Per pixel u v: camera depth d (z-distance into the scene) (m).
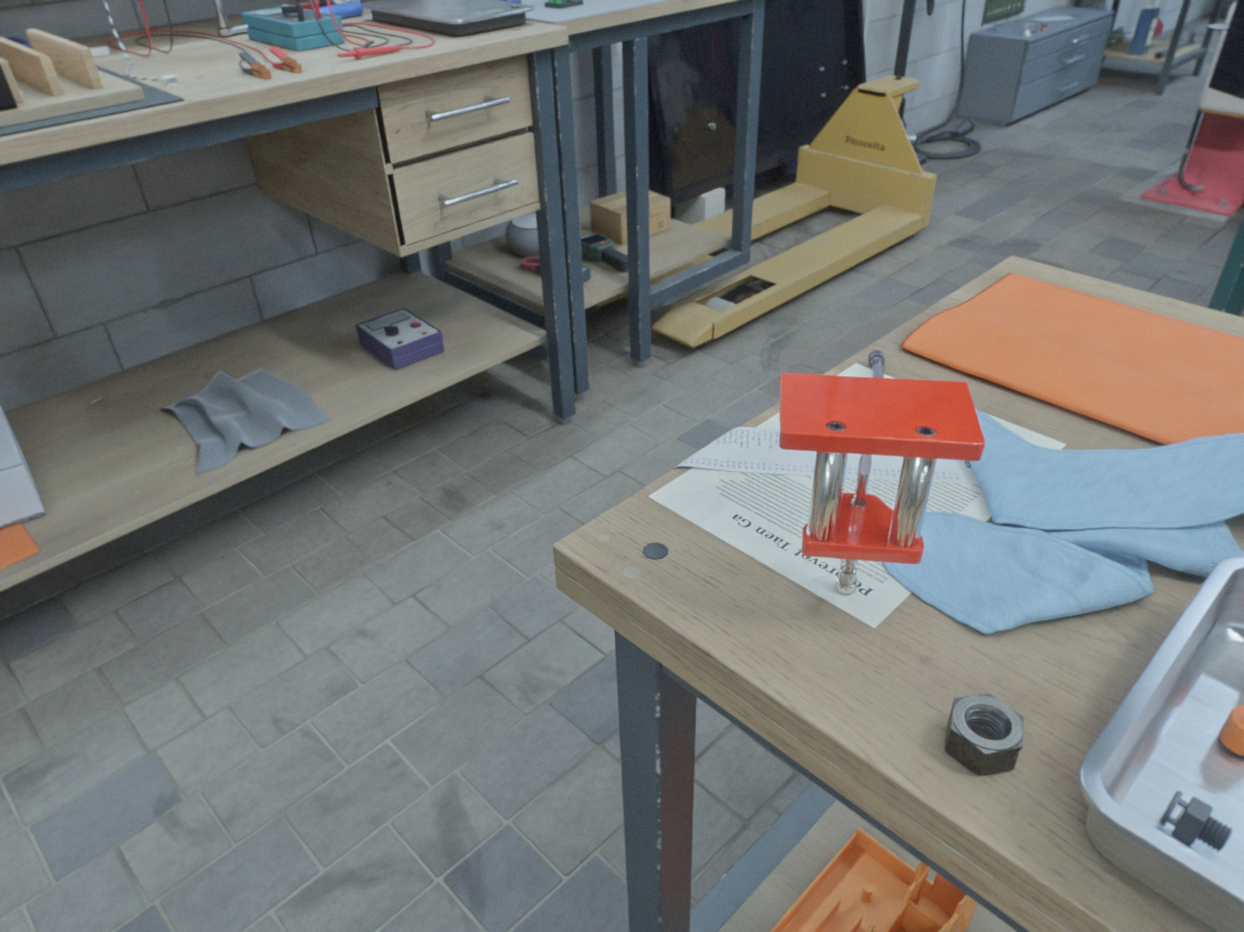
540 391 2.248
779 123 3.208
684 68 2.836
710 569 0.515
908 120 3.914
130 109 1.187
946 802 0.389
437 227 1.655
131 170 1.822
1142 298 0.788
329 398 1.820
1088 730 0.418
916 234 3.034
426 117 1.549
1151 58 4.437
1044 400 0.654
